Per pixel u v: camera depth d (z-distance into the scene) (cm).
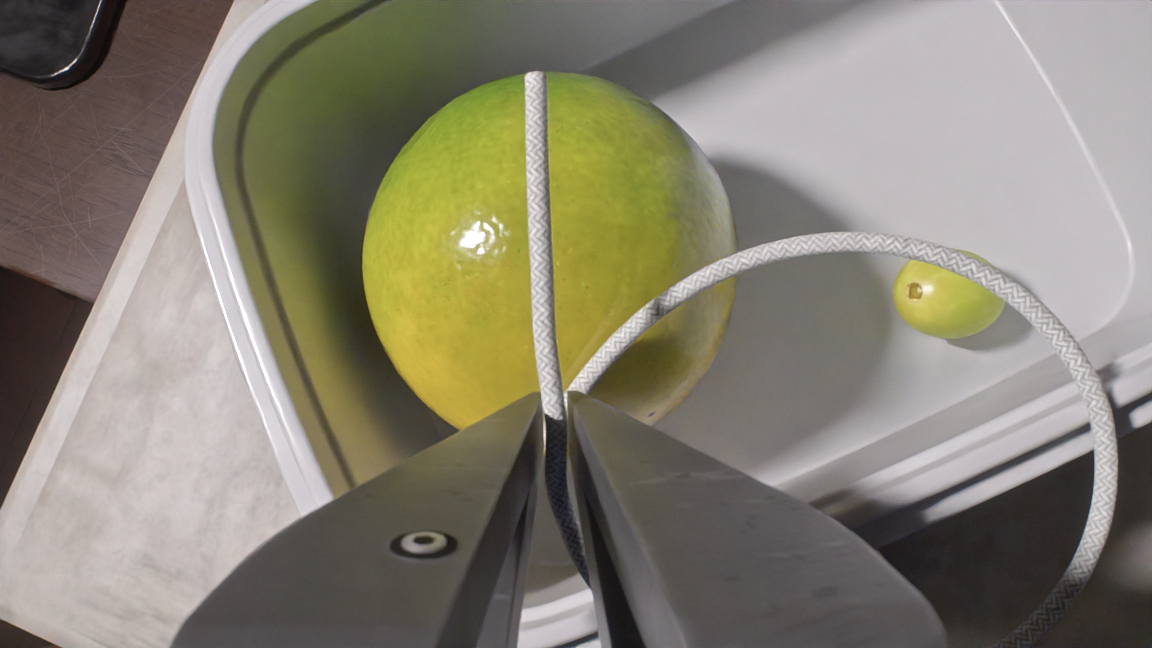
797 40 22.9
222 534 22.3
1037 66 22.3
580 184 15.5
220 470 22.5
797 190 22.3
